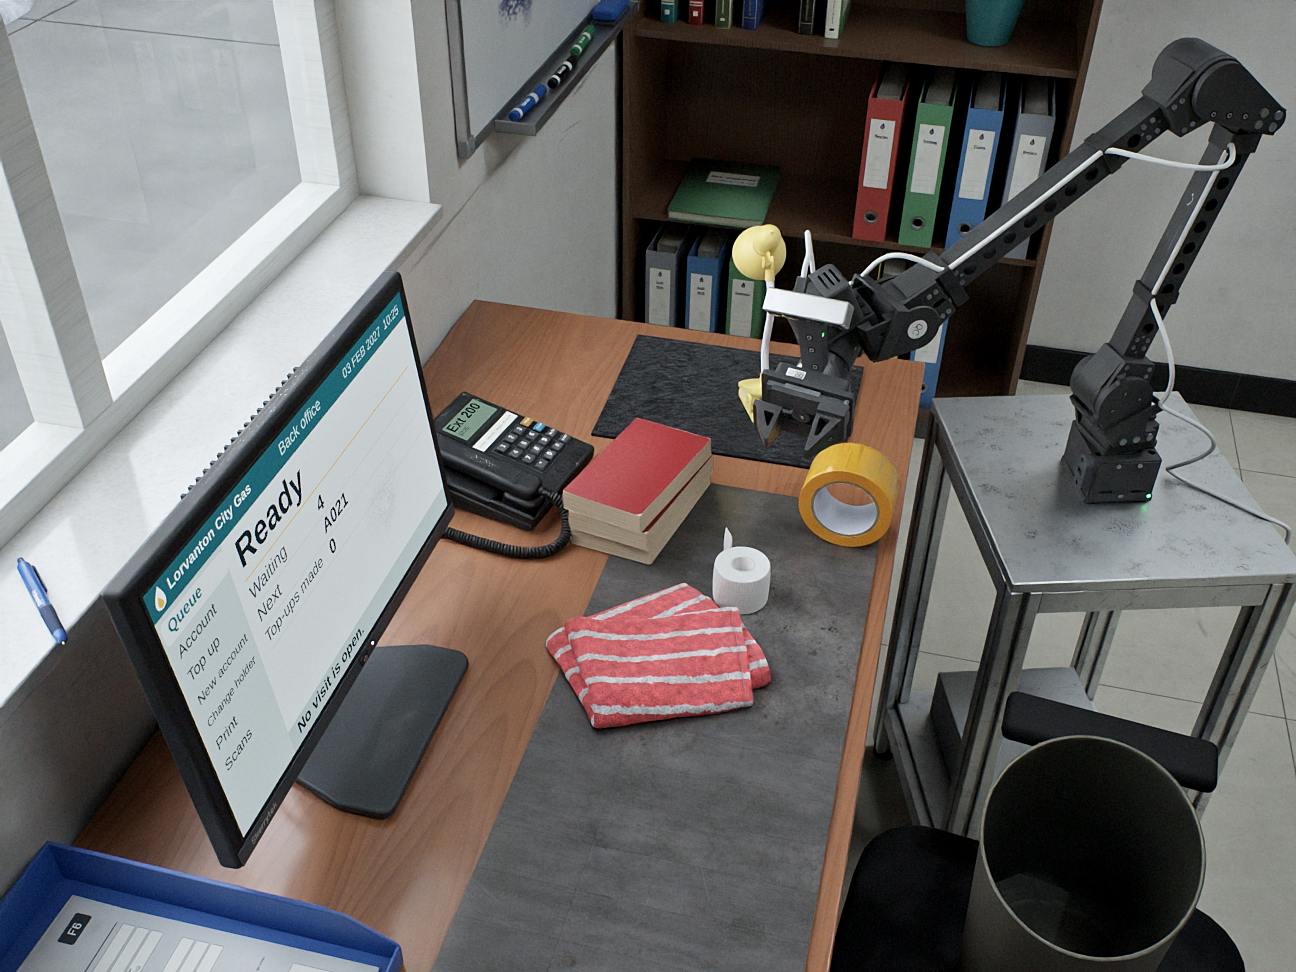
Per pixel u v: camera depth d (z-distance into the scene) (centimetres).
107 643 126.4
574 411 182.4
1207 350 314.7
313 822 125.7
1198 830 123.6
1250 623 164.1
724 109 307.2
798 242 322.8
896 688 219.1
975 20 260.7
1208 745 148.6
